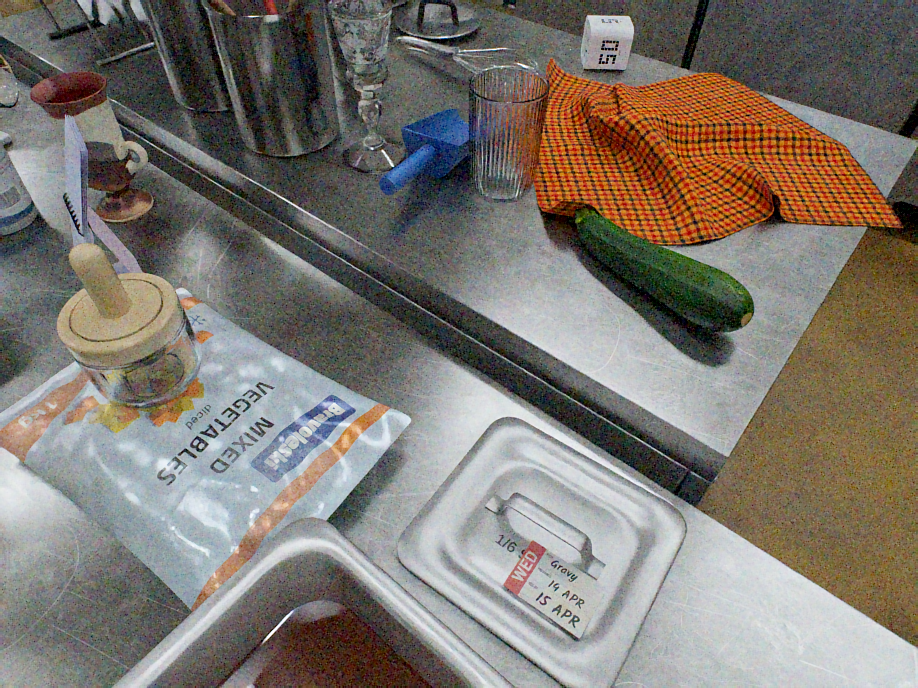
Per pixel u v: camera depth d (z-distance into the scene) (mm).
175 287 648
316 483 451
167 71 774
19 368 573
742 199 668
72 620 422
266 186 687
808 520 1381
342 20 589
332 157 727
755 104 816
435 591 436
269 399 486
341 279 692
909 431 1542
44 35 963
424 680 357
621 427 516
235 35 622
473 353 601
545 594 430
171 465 446
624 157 719
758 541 1347
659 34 2151
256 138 711
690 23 2064
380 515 475
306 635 374
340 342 596
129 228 715
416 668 356
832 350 1724
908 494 1425
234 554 417
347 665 363
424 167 659
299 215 668
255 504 429
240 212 764
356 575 344
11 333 603
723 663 406
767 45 1954
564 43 949
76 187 547
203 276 660
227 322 563
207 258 680
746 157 727
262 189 689
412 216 650
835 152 725
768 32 1931
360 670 361
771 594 436
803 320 549
